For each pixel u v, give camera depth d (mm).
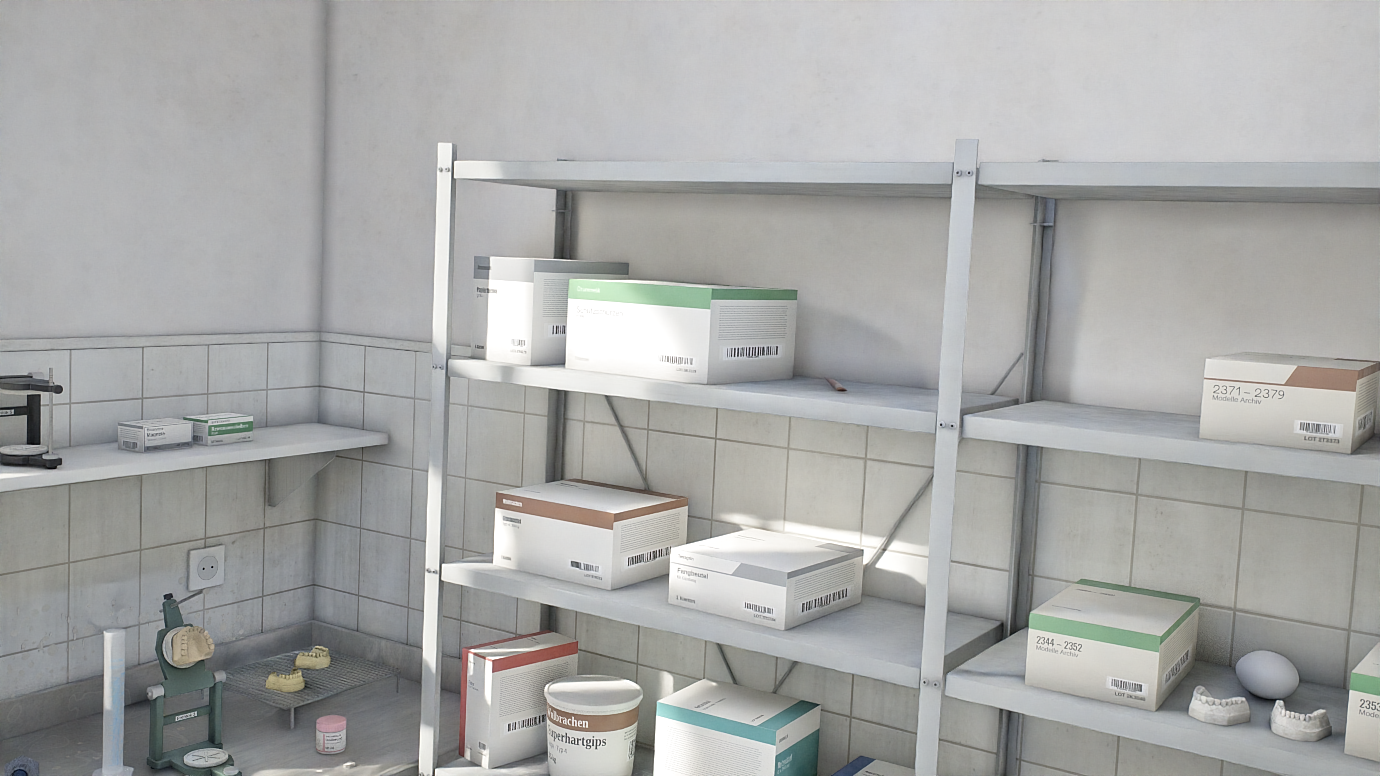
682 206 2482
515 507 2354
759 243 2398
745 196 2409
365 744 2516
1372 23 1860
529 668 2466
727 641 2064
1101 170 1721
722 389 2046
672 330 2135
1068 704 1781
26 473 2239
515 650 2464
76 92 2492
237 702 2711
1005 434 1808
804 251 2350
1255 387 1667
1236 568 1983
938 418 1854
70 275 2513
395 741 2537
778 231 2376
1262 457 1635
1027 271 2137
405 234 2865
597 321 2231
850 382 2265
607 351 2221
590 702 2354
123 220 2594
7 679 2476
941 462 1855
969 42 2170
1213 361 1691
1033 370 2120
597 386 2174
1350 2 1873
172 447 2548
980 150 2169
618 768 2373
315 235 2987
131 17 2571
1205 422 1700
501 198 2716
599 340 2231
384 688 2834
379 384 2919
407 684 2866
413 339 2868
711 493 2471
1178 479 2021
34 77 2424
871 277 2283
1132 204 2044
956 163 1821
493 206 2729
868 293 2288
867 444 2295
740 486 2436
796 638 2014
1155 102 2019
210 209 2754
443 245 2334
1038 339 2113
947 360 1843
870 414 1914
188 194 2708
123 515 2642
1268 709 1793
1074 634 1805
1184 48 1993
